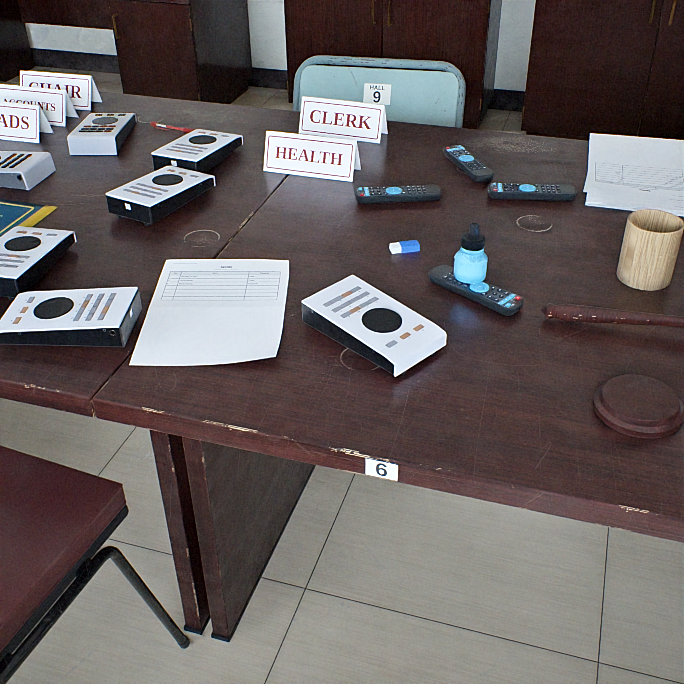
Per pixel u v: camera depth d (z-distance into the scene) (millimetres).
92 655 1655
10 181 1649
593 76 3460
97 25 4479
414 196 1576
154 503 1988
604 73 3440
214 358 1183
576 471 993
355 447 1032
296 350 1200
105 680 1610
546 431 1052
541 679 1601
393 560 1840
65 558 1250
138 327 1253
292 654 1651
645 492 964
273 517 1825
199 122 1944
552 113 3593
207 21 3809
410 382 1136
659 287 1319
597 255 1415
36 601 1204
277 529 1868
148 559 1850
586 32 3375
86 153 1788
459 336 1224
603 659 1635
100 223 1531
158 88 3896
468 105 3766
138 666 1634
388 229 1500
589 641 1668
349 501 1986
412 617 1719
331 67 2196
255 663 1636
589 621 1706
